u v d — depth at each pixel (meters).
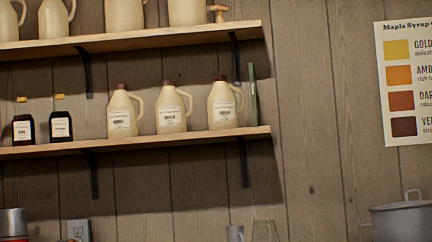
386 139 3.161
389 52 3.194
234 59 3.197
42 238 3.221
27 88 3.287
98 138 3.245
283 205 3.166
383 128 3.168
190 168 3.207
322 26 3.225
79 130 3.254
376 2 3.219
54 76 3.283
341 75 3.200
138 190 3.213
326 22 3.226
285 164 3.181
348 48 3.209
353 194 3.151
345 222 3.143
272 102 3.209
